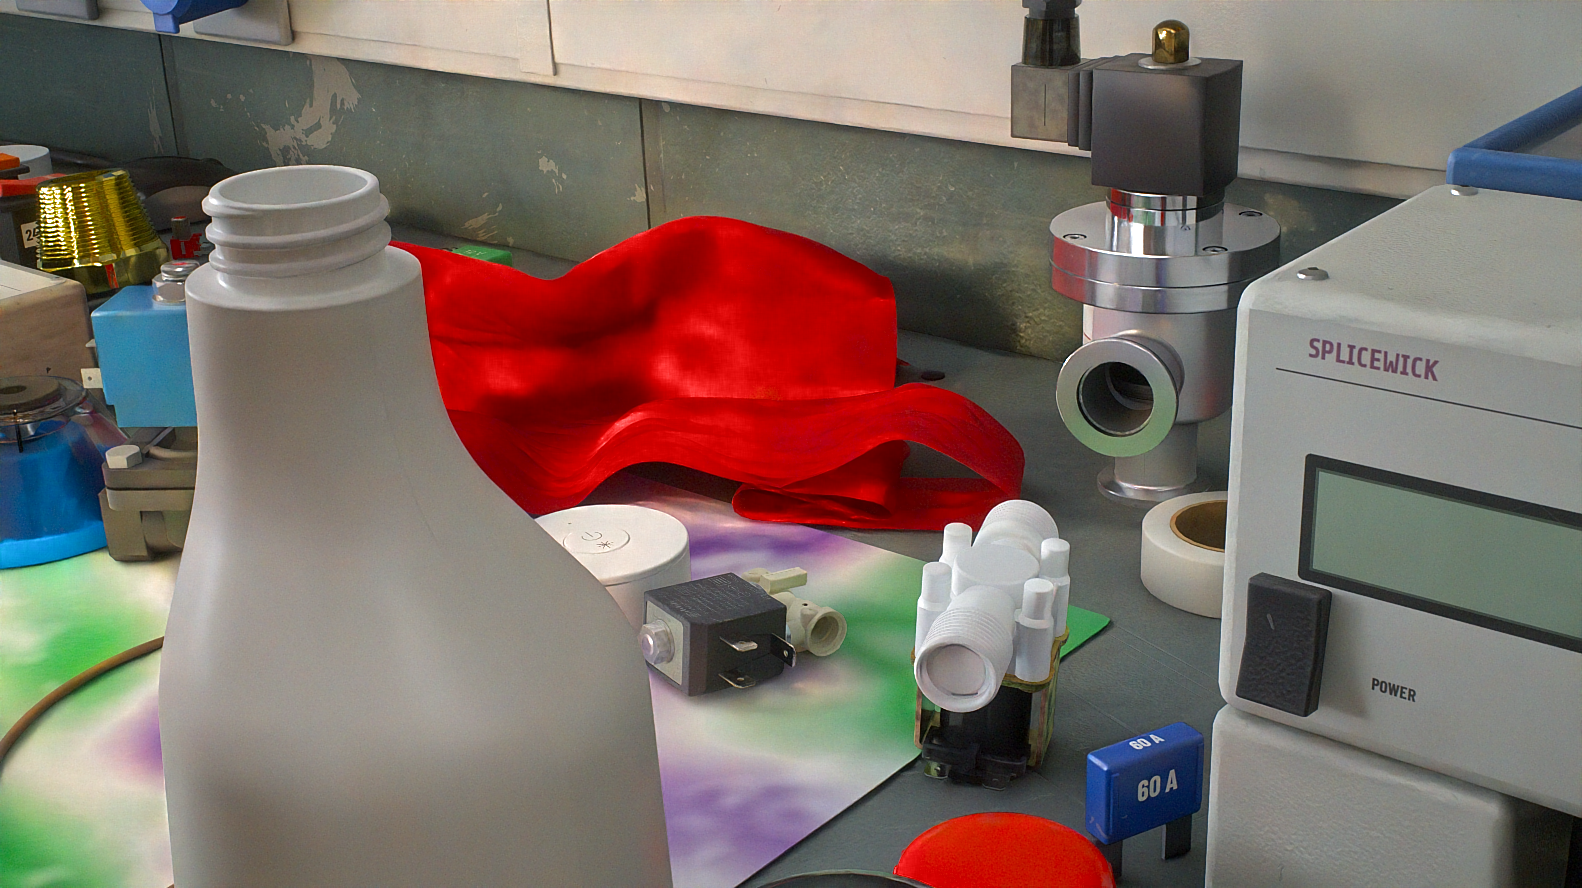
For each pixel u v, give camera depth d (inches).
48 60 48.91
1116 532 25.12
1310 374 14.42
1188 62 24.22
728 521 25.74
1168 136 24.03
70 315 29.73
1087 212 25.89
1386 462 14.24
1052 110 25.00
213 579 11.35
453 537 11.41
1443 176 24.63
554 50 34.22
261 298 11.11
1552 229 15.68
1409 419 14.02
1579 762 13.98
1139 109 24.13
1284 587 14.90
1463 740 14.53
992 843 16.00
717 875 18.01
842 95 30.38
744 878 17.94
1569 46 23.08
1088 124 24.63
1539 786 14.24
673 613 20.96
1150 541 23.15
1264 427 14.81
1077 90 24.61
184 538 24.61
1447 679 14.46
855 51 29.95
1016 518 20.00
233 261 11.14
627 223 37.21
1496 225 15.85
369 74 40.86
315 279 11.11
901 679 21.46
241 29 39.45
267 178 11.70
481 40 35.37
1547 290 14.15
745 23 31.20
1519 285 14.29
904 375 31.19
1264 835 16.00
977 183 31.64
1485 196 16.74
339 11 37.75
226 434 11.33
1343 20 24.77
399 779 10.64
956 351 32.23
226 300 11.08
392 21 36.82
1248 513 15.13
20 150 45.47
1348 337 14.13
